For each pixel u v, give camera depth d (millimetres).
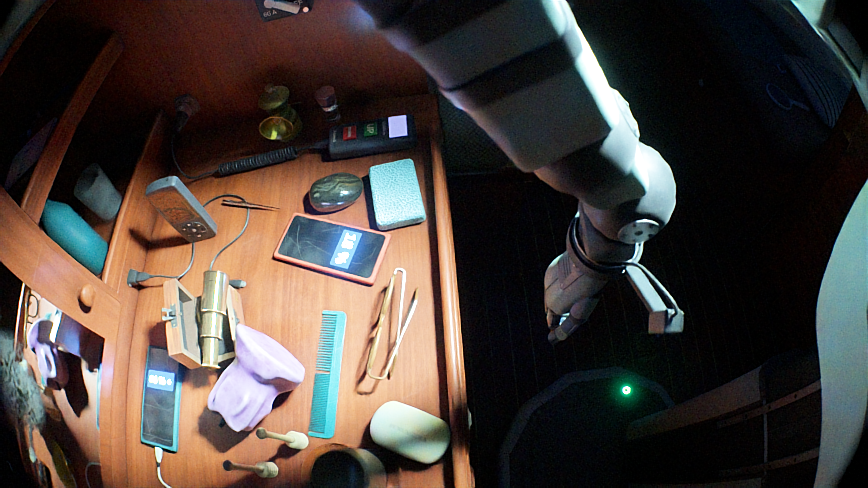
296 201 629
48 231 425
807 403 281
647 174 250
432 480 431
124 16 471
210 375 508
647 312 1293
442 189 585
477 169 958
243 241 605
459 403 450
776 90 948
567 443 916
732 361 1160
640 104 1738
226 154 696
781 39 1129
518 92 175
